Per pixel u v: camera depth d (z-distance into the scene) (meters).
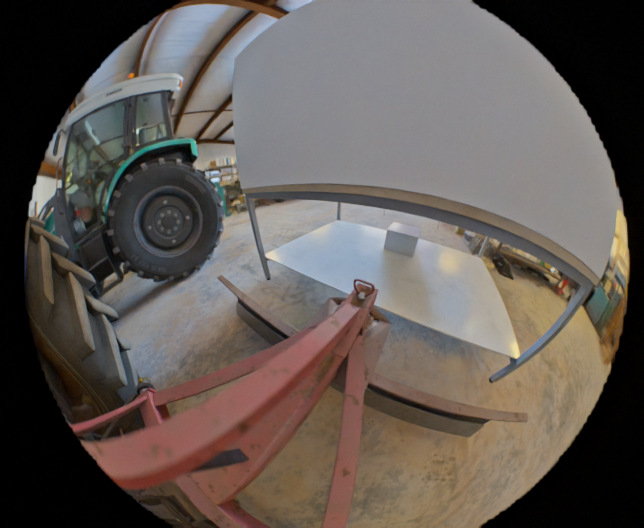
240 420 0.094
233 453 0.117
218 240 1.520
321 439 0.377
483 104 0.121
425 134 0.259
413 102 0.223
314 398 0.257
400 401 0.430
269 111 0.448
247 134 0.580
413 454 0.271
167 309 0.886
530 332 0.528
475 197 0.261
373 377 0.346
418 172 0.324
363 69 0.217
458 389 0.457
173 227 1.068
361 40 0.142
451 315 0.617
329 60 0.228
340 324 0.329
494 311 0.578
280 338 0.706
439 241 2.016
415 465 0.226
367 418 0.444
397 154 0.330
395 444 0.328
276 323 0.510
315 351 0.230
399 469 0.229
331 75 0.265
